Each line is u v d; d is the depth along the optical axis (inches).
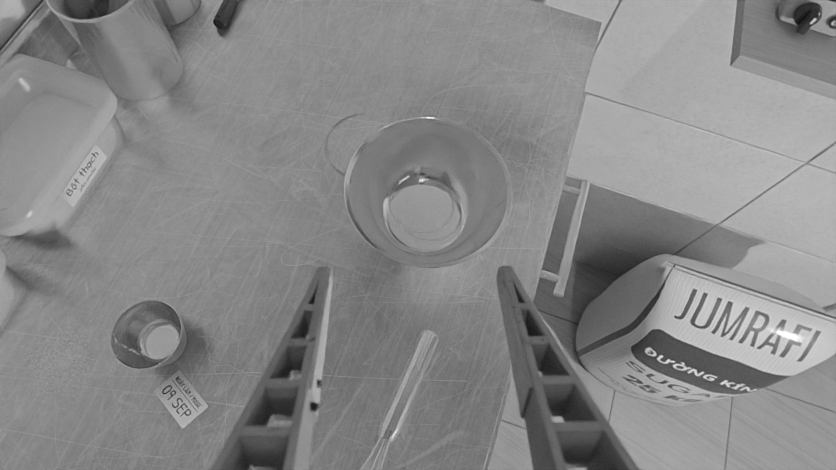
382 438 17.72
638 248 50.81
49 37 22.71
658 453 50.31
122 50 20.61
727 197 39.48
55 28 22.85
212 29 25.26
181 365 19.10
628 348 42.57
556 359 6.14
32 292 19.83
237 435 5.15
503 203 19.89
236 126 23.19
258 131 23.15
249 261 20.79
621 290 43.91
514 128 23.92
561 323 54.87
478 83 24.81
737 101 31.26
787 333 36.42
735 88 30.48
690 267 38.02
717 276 37.60
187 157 22.46
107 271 20.32
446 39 25.76
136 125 22.95
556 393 5.89
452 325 20.22
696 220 43.50
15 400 18.30
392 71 24.82
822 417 52.40
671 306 37.51
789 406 52.68
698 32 28.09
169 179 22.01
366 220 20.62
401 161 21.89
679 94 32.33
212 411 18.54
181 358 19.19
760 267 46.41
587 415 5.57
